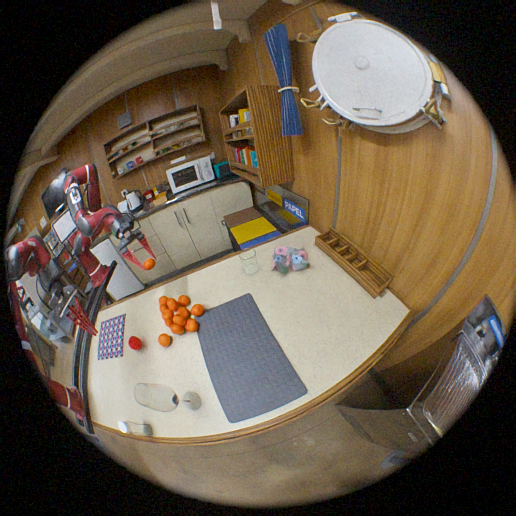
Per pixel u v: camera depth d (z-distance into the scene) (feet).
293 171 2.955
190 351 1.521
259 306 1.932
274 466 1.057
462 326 0.562
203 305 2.021
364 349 1.282
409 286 1.466
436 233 0.974
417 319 1.358
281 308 1.871
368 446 0.920
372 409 0.904
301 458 1.186
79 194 1.189
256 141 2.339
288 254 2.527
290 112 1.686
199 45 1.585
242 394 1.129
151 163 4.717
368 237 1.954
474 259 0.536
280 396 1.086
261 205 5.296
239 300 2.018
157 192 5.094
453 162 0.515
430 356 0.848
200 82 3.547
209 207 5.092
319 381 1.149
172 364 1.377
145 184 5.039
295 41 0.897
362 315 1.591
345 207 2.167
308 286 2.058
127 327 1.735
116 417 0.539
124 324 1.772
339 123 1.300
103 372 1.040
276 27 0.589
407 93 0.451
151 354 1.449
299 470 0.856
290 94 1.490
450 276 0.863
